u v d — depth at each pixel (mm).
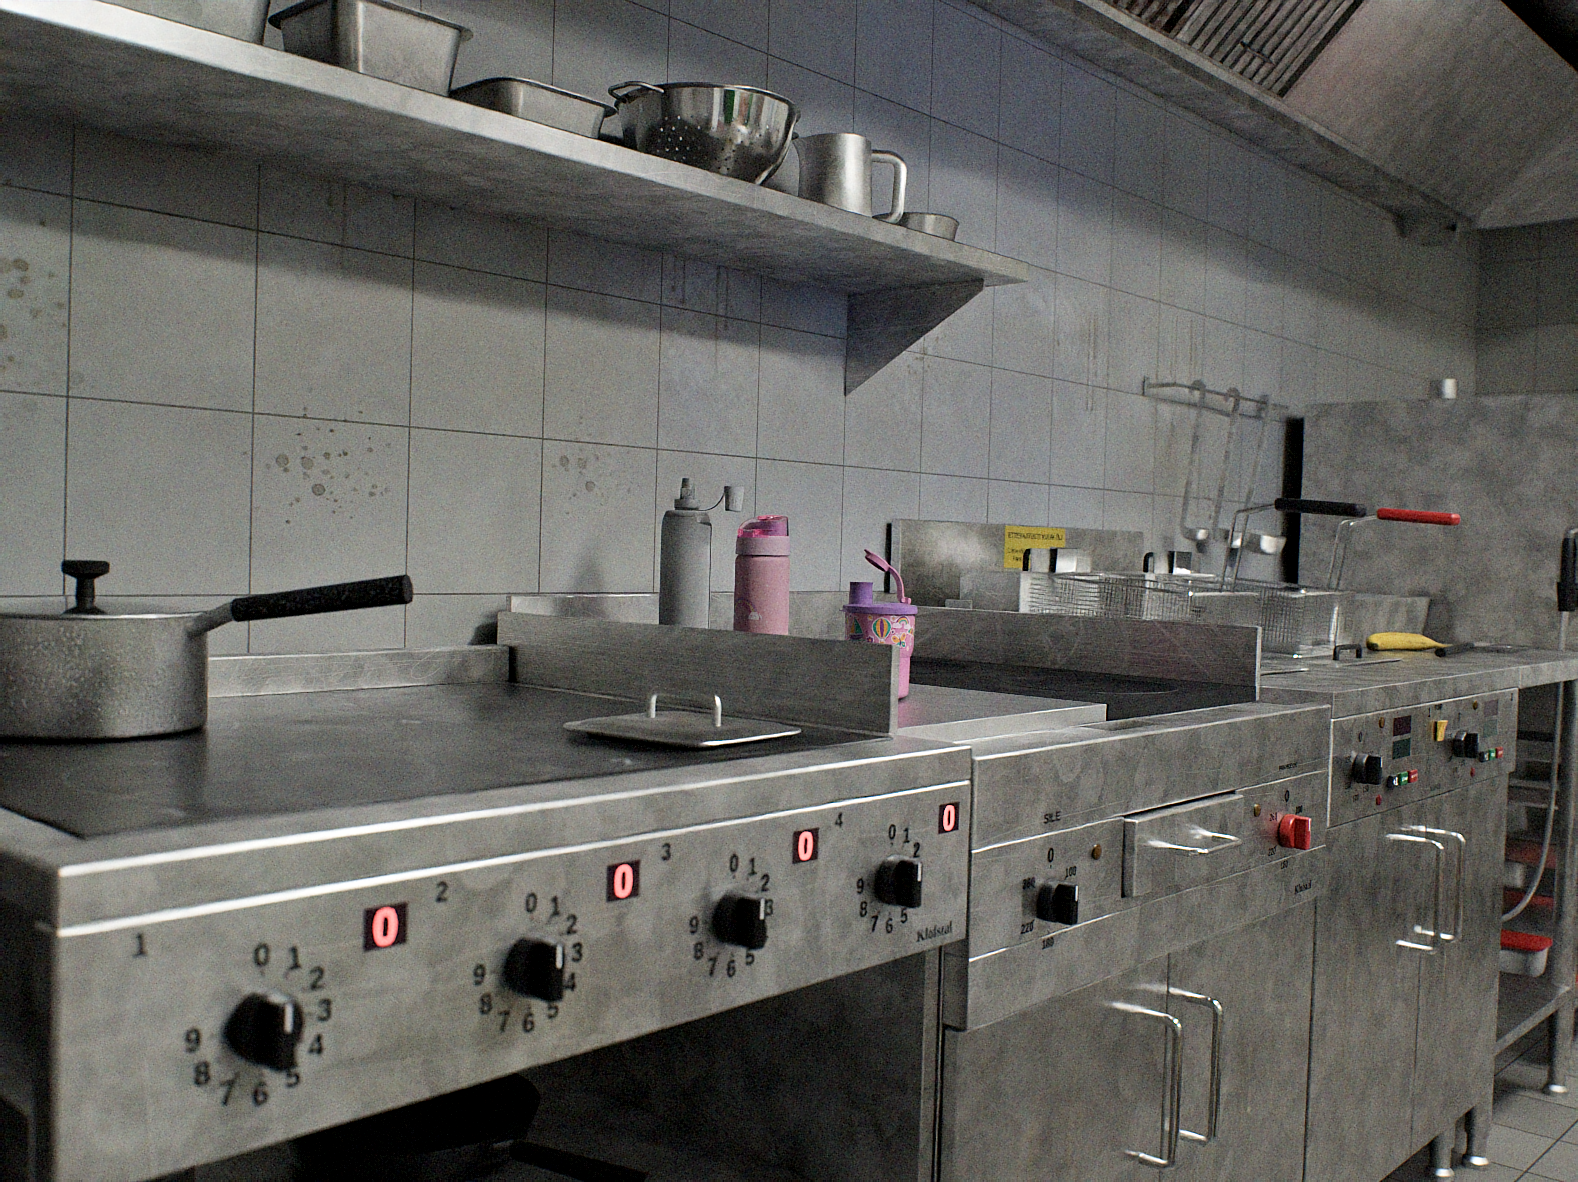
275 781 1012
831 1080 1423
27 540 1451
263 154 1562
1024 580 2363
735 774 1123
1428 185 3844
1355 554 3405
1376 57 3242
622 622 1668
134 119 1437
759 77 2184
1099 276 2905
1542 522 3132
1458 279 4414
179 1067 799
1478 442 3221
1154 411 3084
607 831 1019
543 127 1526
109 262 1500
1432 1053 2302
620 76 1988
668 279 2067
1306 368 3632
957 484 2584
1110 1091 1562
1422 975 2253
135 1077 781
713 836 1095
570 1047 1002
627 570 2031
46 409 1460
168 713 1212
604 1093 1649
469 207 1794
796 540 2282
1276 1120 1877
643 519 2049
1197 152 3183
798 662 1486
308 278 1664
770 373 2226
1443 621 3271
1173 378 3139
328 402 1689
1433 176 3819
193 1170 1233
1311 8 2971
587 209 1789
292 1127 850
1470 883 2403
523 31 1868
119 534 1518
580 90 1939
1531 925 3405
